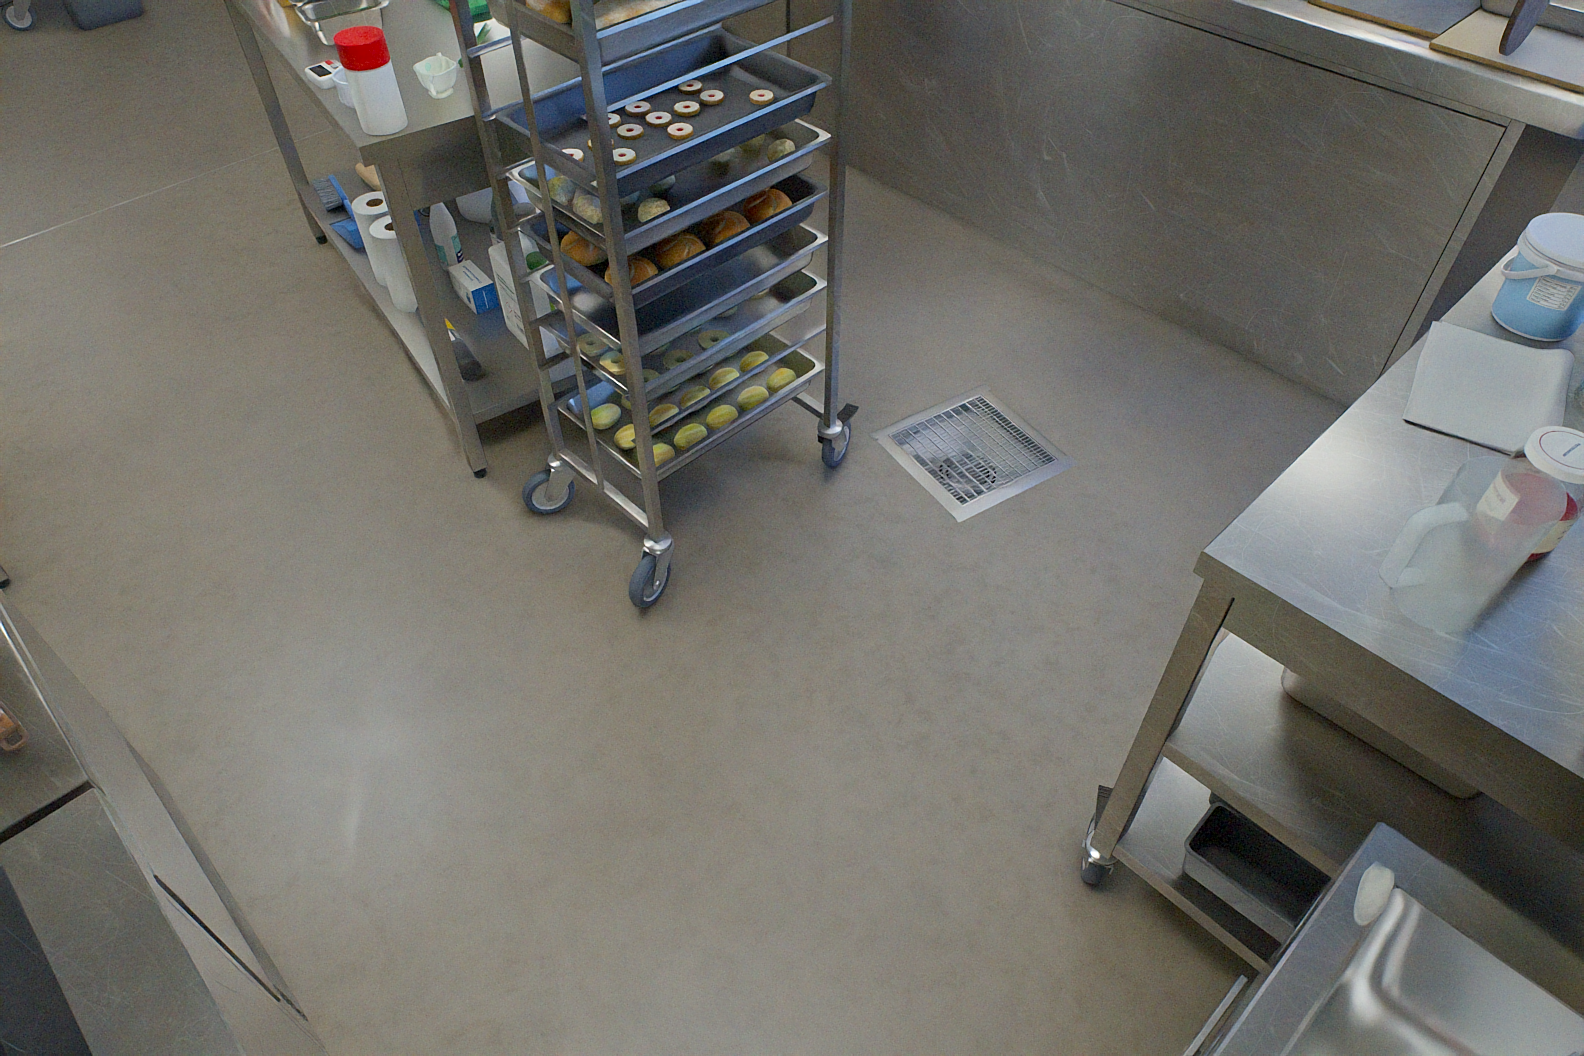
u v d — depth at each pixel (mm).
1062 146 2943
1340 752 1467
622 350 1891
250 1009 1177
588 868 1911
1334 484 1301
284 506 2553
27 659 1168
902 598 2338
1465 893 942
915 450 2669
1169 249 2862
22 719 1083
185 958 913
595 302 2113
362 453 2682
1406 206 2362
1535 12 2092
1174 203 2780
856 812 1982
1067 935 1819
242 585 2382
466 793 2017
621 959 1798
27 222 3470
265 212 3500
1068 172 2973
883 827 1961
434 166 2102
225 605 2342
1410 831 1385
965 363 2912
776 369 2486
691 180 2007
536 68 2151
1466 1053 957
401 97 2065
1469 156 2220
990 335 2999
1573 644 1130
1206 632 1309
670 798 2006
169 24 4597
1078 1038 1704
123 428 2757
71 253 3339
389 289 2739
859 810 1985
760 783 2026
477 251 2962
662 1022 1727
